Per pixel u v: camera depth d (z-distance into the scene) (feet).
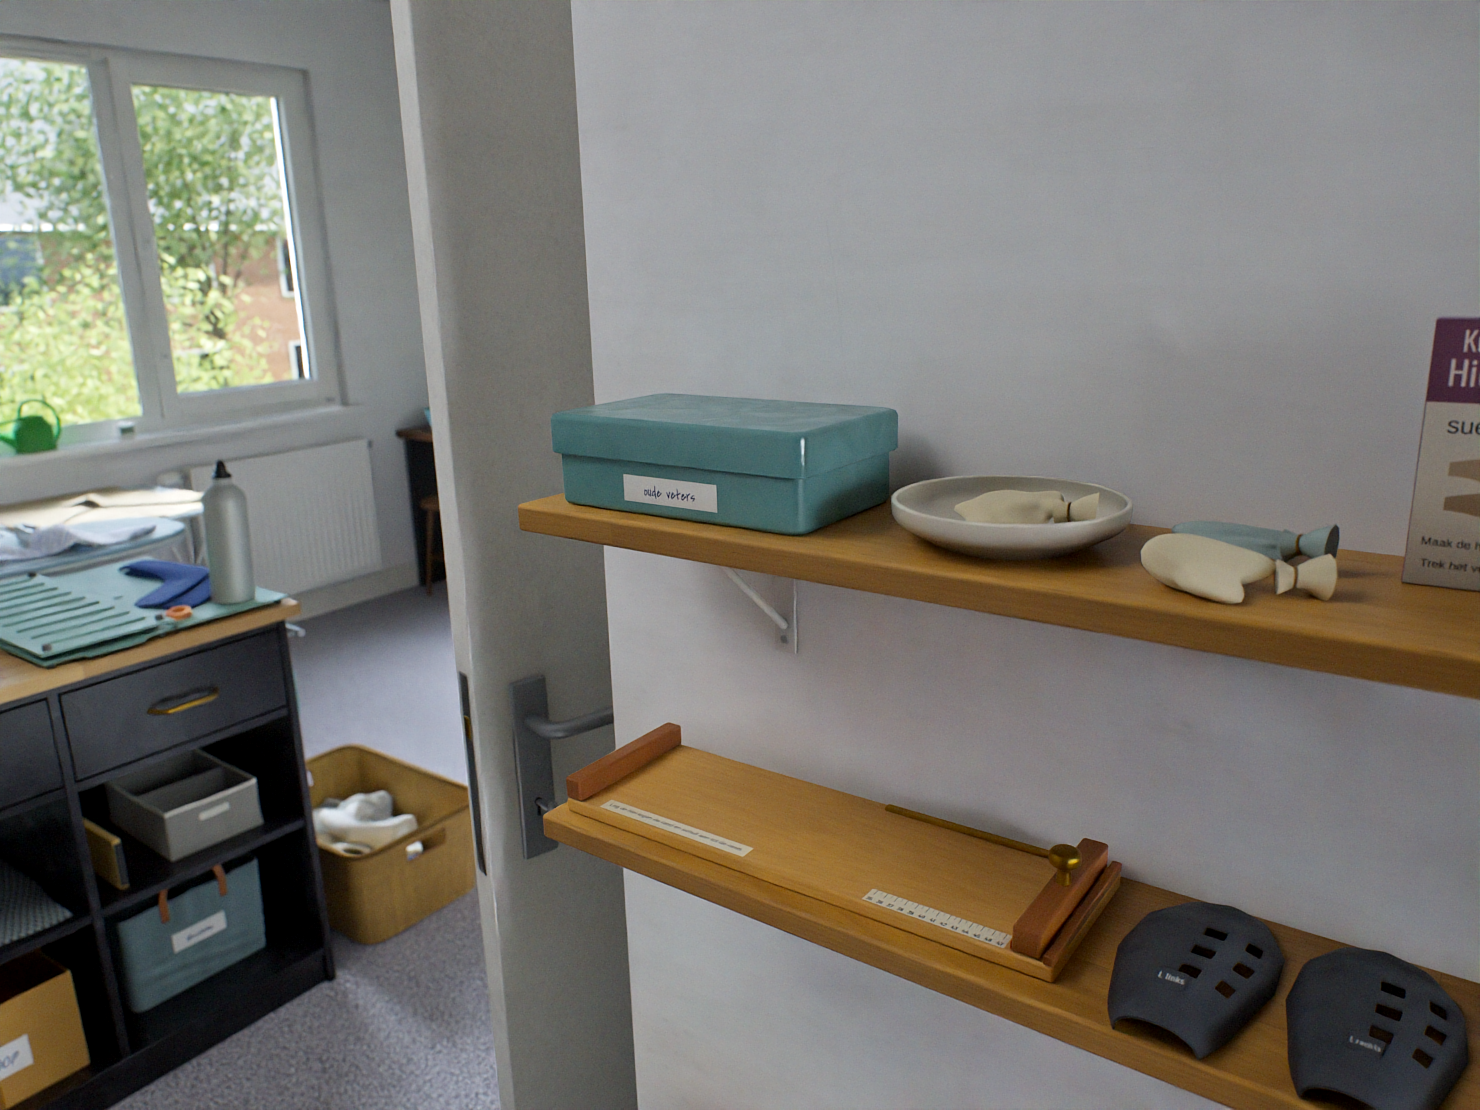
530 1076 4.206
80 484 13.538
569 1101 4.350
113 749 6.558
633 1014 3.272
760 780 2.603
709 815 2.448
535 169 3.529
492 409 3.593
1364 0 1.673
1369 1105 1.622
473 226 3.437
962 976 1.943
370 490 16.494
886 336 2.278
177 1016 7.252
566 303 3.687
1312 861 2.010
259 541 15.186
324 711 12.882
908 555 1.880
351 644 15.115
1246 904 2.101
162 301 14.110
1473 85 1.619
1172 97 1.861
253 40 14.501
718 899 2.259
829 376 2.380
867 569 1.865
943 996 2.578
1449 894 1.886
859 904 2.115
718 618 2.723
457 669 3.816
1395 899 1.940
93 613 6.896
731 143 2.393
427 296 3.449
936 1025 2.609
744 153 2.379
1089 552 1.870
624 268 2.648
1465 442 1.575
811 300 2.364
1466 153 1.642
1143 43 1.868
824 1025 2.824
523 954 4.078
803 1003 2.850
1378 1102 1.541
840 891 2.145
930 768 2.455
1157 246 1.929
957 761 2.410
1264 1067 1.703
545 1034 4.213
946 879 2.176
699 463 2.084
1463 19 1.608
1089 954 1.988
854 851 2.286
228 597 7.164
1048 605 1.687
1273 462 1.897
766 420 2.107
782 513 2.015
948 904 2.093
